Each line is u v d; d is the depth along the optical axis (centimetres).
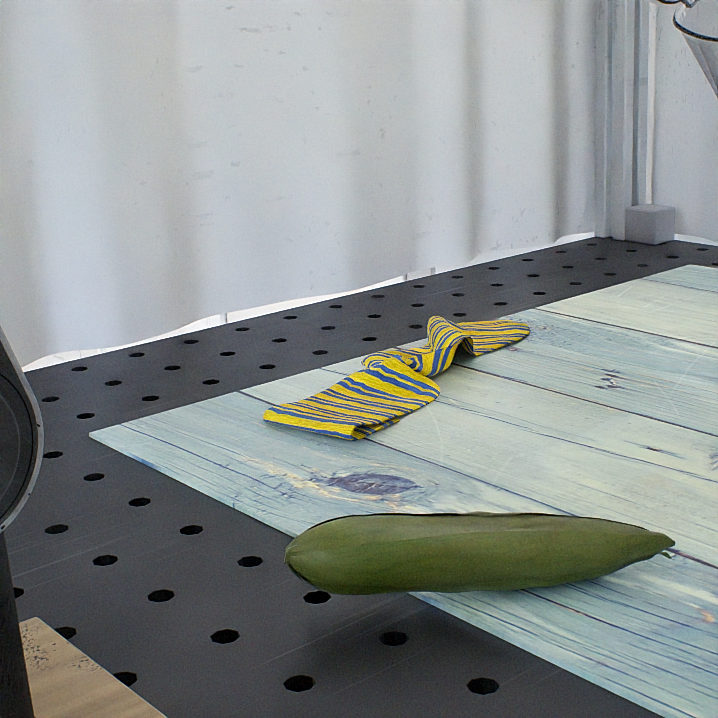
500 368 86.0
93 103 91.7
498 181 125.0
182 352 94.5
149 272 98.1
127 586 56.3
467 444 71.6
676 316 97.6
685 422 73.6
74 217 93.4
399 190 115.3
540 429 73.6
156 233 98.1
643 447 69.9
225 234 104.4
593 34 128.4
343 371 86.9
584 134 131.3
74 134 91.7
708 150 126.4
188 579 56.8
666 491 63.6
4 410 34.9
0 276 89.6
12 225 90.4
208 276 104.3
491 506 62.8
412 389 80.3
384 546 51.1
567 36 127.3
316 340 96.2
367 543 51.1
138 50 94.2
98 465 71.6
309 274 109.9
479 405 78.4
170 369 91.2
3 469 35.2
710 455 68.2
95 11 90.4
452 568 51.6
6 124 89.0
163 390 85.3
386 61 111.1
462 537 51.7
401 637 51.3
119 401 83.3
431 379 84.2
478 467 68.1
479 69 120.6
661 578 54.2
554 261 120.9
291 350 93.8
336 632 51.4
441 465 68.6
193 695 47.1
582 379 82.7
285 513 63.0
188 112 99.8
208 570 57.6
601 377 83.0
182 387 85.8
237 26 100.5
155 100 96.3
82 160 92.4
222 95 101.3
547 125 125.1
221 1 99.3
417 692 46.6
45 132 91.3
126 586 56.3
